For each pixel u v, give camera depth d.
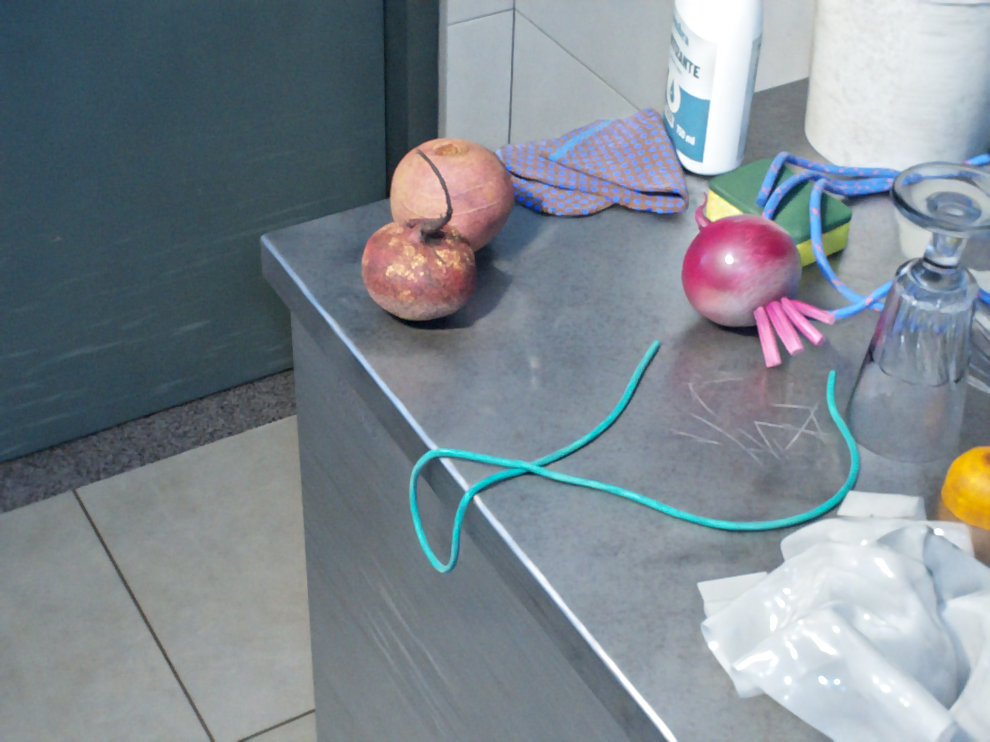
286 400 2.458
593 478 1.053
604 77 2.069
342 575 1.387
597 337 1.165
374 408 1.143
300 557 2.211
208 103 2.164
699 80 1.278
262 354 2.457
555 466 1.061
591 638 0.950
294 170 2.296
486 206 1.185
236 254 2.328
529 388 1.120
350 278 1.210
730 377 1.135
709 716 0.909
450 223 1.182
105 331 2.287
